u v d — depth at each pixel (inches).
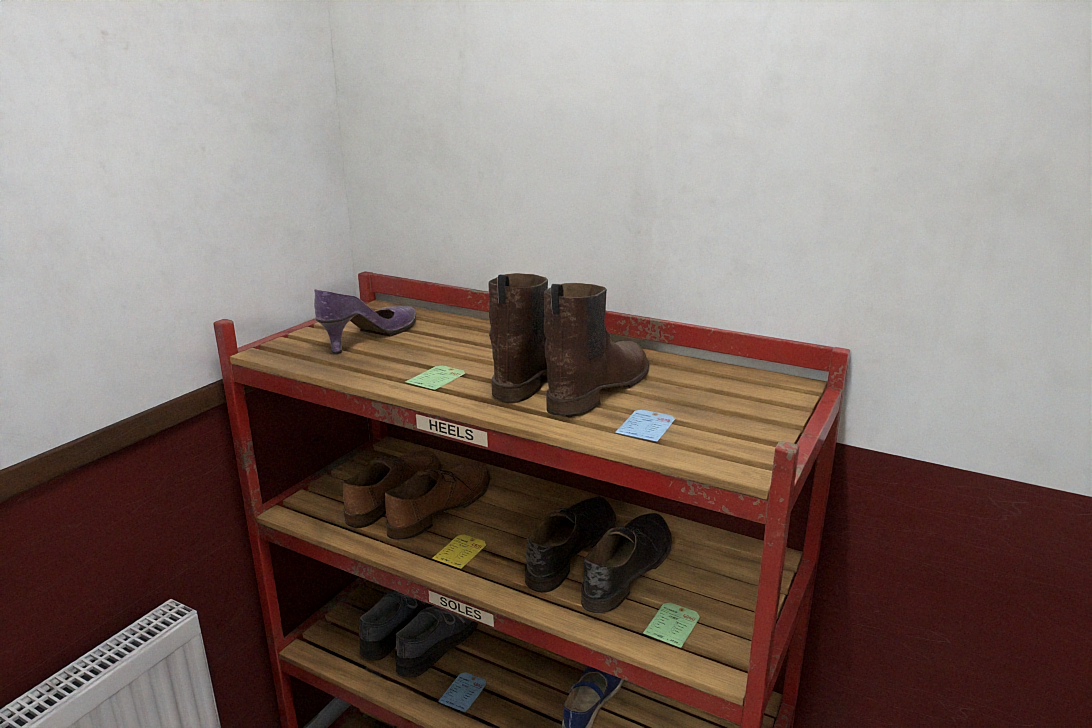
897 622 53.23
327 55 60.12
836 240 47.02
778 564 38.12
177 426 54.11
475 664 62.16
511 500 60.70
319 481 63.40
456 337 57.34
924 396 47.52
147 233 49.60
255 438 60.57
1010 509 47.23
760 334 51.25
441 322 60.91
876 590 53.21
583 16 50.01
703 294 52.26
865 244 46.30
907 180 44.10
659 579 52.13
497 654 63.20
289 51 56.87
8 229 42.39
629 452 40.74
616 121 51.24
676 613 48.37
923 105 42.53
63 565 48.57
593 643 46.01
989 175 42.11
